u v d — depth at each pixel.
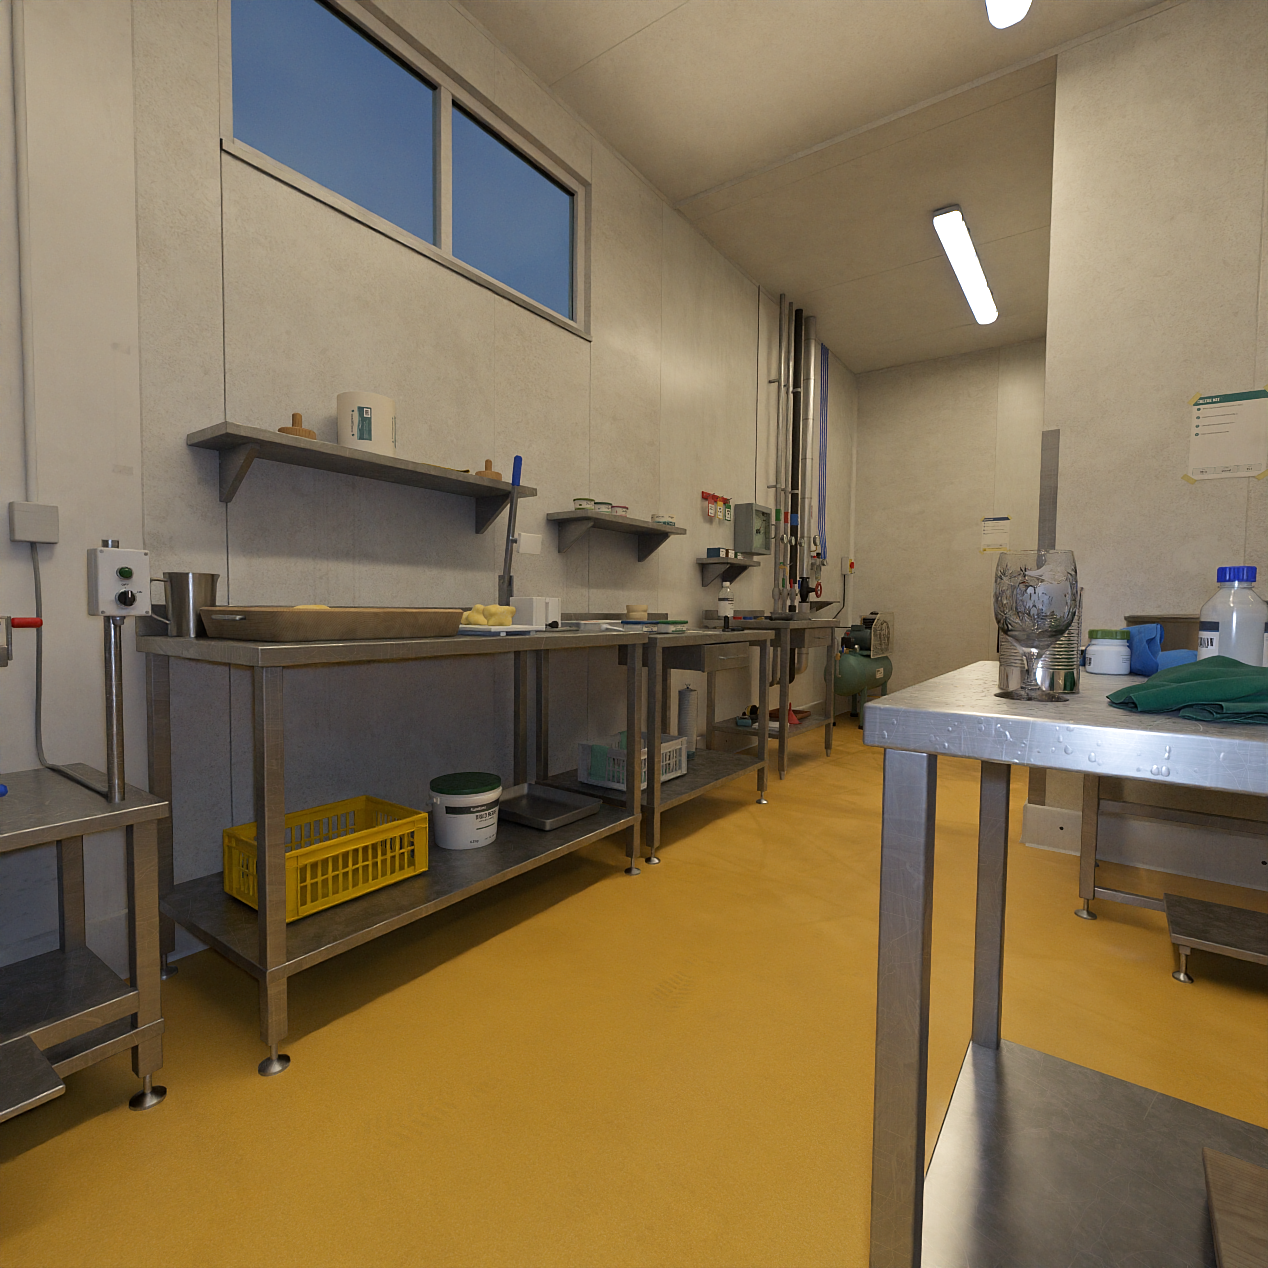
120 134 1.647
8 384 1.497
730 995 1.648
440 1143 1.184
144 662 1.727
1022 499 5.488
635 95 2.881
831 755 4.390
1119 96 2.500
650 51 2.653
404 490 2.340
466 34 2.487
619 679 3.409
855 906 2.152
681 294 3.757
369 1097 1.293
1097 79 2.537
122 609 1.199
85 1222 1.026
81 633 1.619
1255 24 2.277
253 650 1.301
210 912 1.590
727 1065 1.395
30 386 1.511
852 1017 1.565
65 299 1.572
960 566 5.776
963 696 0.651
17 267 1.502
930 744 0.568
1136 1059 1.428
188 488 1.795
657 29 2.552
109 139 1.629
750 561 4.100
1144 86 2.456
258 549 1.947
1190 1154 0.885
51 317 1.553
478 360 2.588
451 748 2.548
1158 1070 1.395
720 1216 1.048
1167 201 2.428
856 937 1.948
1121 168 2.503
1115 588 2.553
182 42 1.747
